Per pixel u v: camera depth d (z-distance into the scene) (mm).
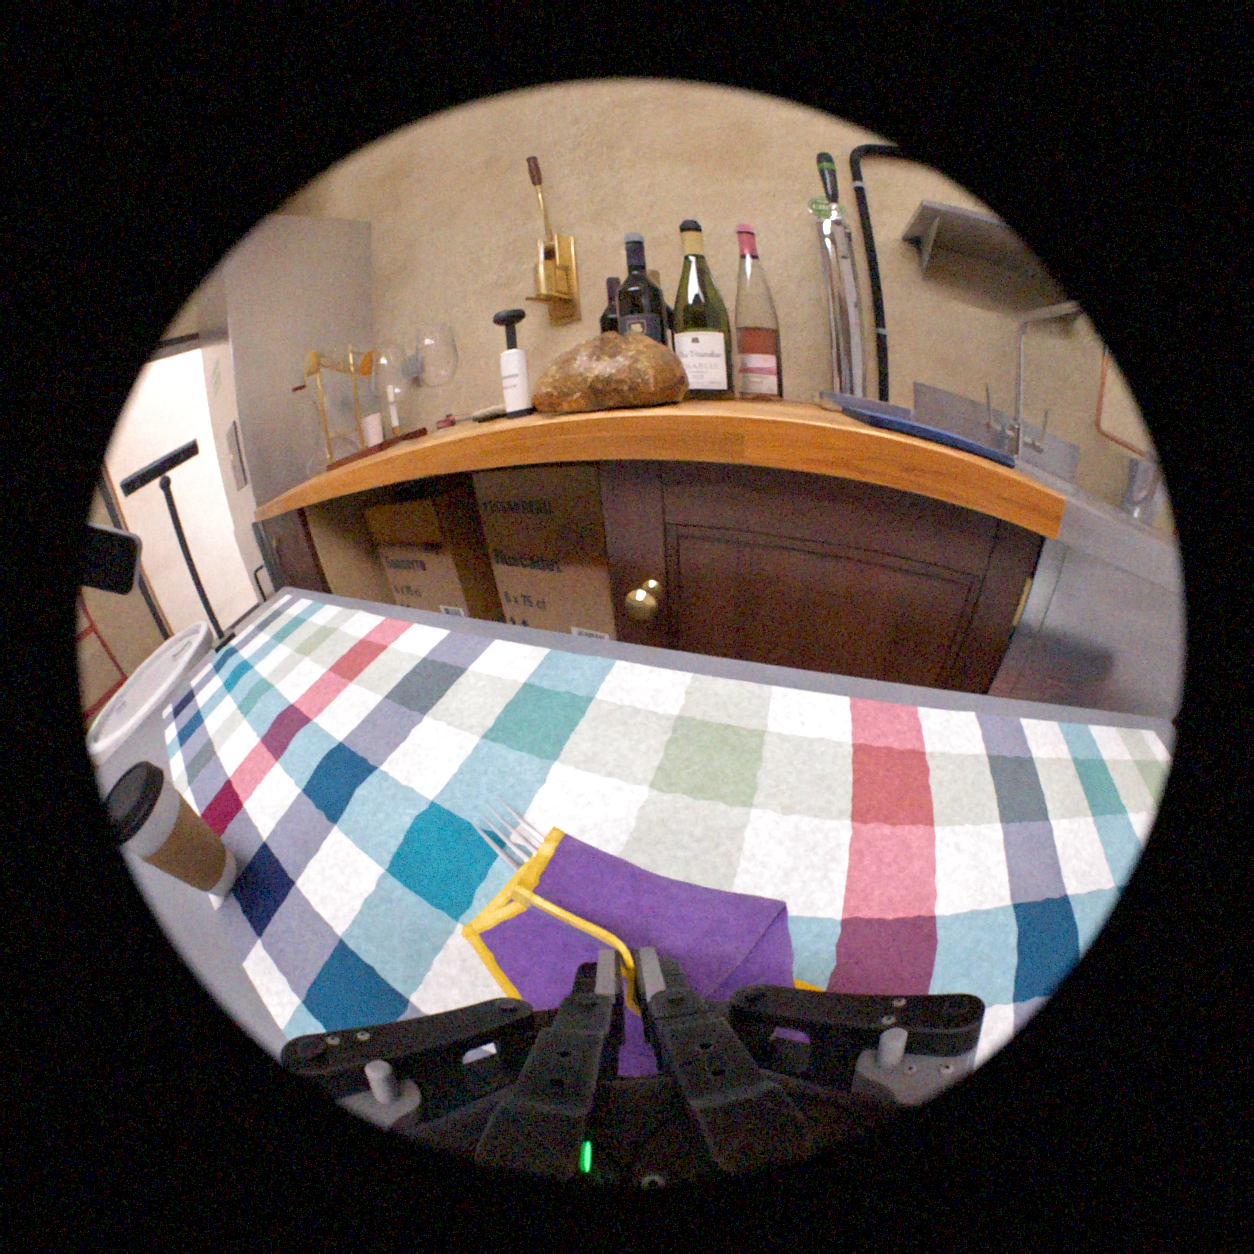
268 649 391
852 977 105
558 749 250
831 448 234
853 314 432
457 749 253
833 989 103
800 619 355
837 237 297
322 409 660
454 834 195
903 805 181
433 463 376
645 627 425
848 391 529
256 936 99
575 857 166
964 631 277
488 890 168
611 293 591
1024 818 136
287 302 512
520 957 132
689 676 301
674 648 430
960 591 265
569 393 325
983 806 158
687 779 225
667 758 240
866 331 526
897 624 313
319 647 375
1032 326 278
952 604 275
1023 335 280
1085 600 195
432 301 789
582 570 597
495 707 286
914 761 205
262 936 101
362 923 136
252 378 550
